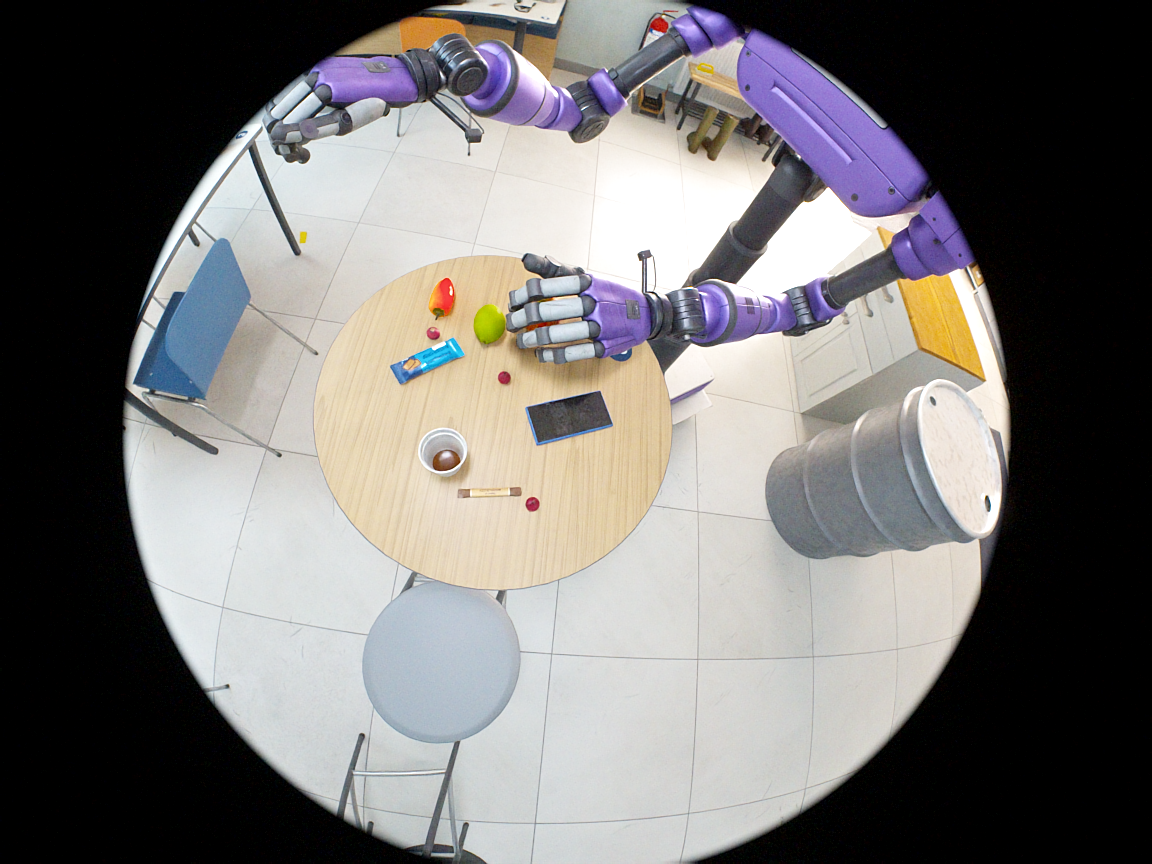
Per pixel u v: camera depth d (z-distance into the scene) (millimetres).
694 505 1862
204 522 1371
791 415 2187
